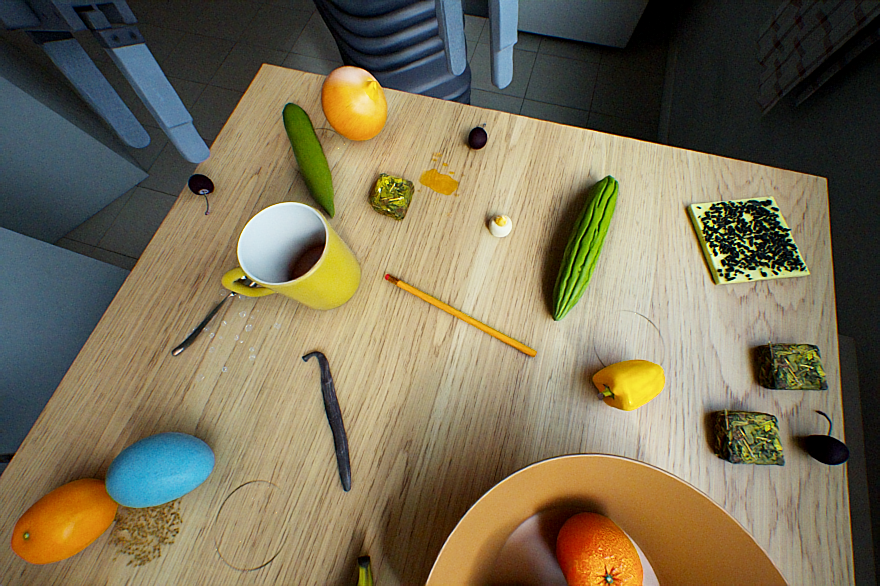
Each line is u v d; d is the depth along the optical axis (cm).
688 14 134.4
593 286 34.1
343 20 58.2
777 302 33.0
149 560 27.6
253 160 40.6
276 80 44.7
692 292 33.6
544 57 144.9
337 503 28.6
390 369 32.0
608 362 31.6
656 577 25.7
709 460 28.7
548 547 26.6
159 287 35.5
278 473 29.4
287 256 32.9
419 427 30.3
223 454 30.1
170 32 157.6
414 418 30.6
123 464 24.8
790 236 34.4
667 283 33.9
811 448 27.6
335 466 29.5
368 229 37.0
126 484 24.2
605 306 33.4
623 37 135.1
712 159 38.6
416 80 67.8
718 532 21.9
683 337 32.2
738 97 85.8
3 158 98.6
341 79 33.7
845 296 47.5
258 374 32.3
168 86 27.1
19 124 96.5
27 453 30.6
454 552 22.0
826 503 27.5
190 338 33.3
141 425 31.1
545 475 23.6
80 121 114.5
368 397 31.3
